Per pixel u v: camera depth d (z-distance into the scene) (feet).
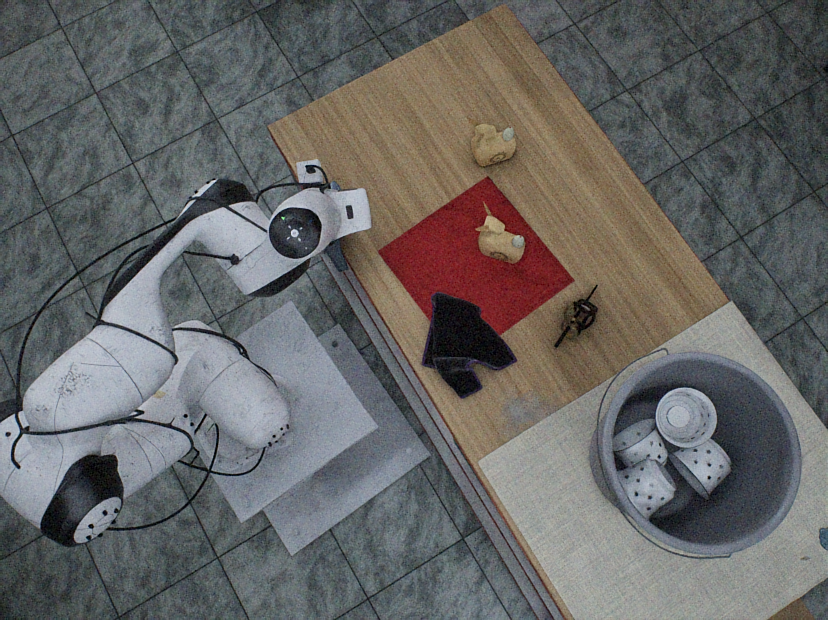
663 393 4.027
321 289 7.552
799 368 7.300
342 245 4.500
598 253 4.480
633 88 8.215
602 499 4.062
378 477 6.975
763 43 8.386
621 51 8.354
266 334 4.922
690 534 3.505
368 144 4.696
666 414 3.958
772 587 3.919
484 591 6.719
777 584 3.923
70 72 8.303
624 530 4.015
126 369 2.698
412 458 7.025
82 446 2.670
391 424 7.117
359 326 7.439
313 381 4.830
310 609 6.679
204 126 8.094
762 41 8.393
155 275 2.915
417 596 6.708
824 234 7.709
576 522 4.028
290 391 4.690
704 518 3.718
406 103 4.780
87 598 6.705
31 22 8.502
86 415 2.608
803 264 7.614
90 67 8.320
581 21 8.471
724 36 8.412
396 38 8.410
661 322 4.355
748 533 3.223
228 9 8.534
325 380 4.832
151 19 8.501
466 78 4.832
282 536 6.824
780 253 7.649
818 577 3.937
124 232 7.739
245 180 7.905
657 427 3.760
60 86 8.251
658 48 8.365
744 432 3.685
